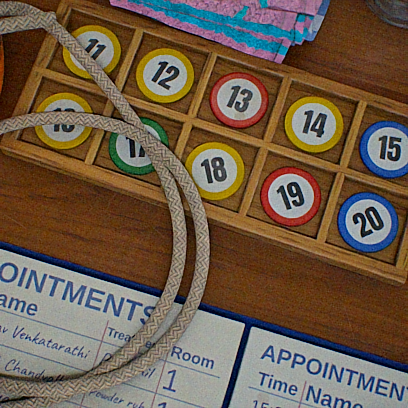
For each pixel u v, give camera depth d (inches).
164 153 20.07
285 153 20.68
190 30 21.27
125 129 20.30
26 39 21.90
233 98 21.20
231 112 21.10
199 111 21.23
